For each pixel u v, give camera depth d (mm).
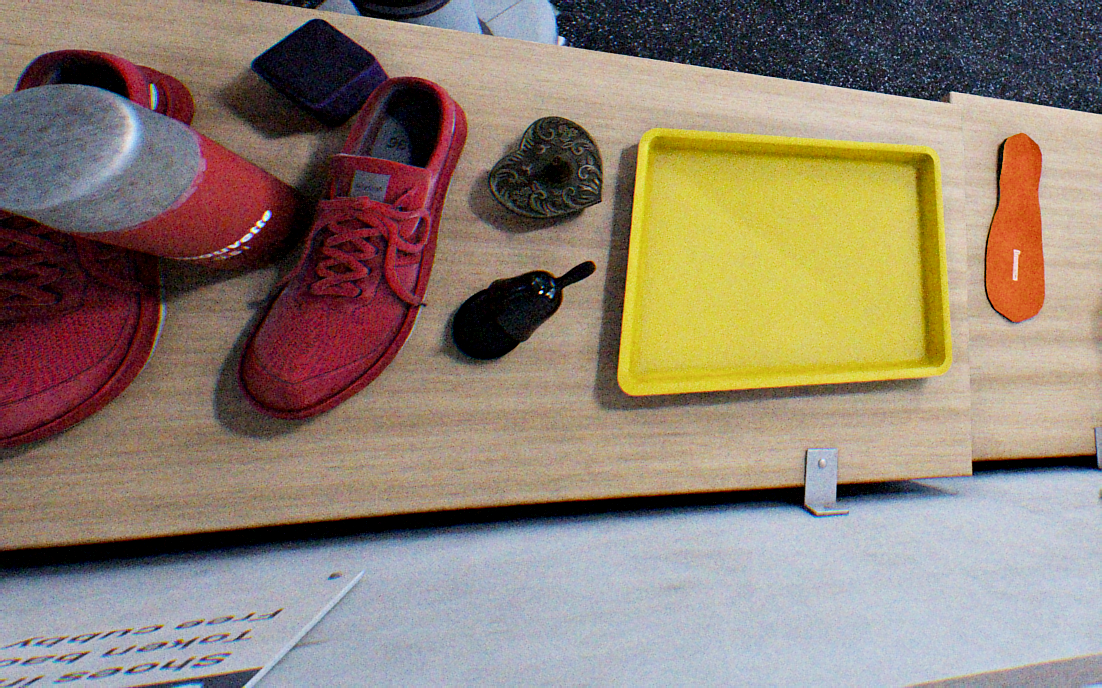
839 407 684
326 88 563
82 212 363
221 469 512
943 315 721
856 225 752
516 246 628
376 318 539
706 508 641
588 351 621
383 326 543
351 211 523
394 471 545
